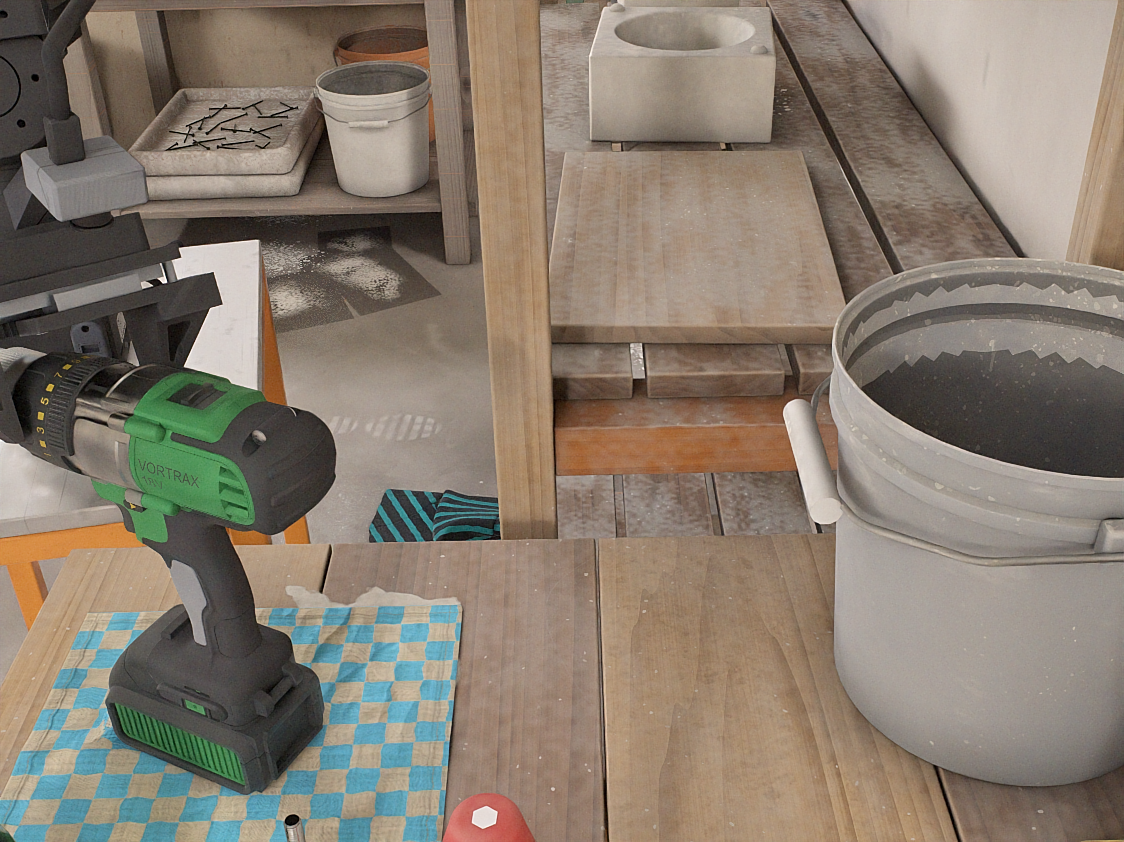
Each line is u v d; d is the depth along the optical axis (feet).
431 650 2.479
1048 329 2.363
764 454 2.875
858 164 3.922
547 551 2.734
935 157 3.955
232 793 2.191
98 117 9.700
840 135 4.135
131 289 1.936
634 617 2.551
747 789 2.177
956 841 2.077
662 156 3.875
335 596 2.627
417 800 2.169
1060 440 2.449
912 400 2.420
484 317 9.589
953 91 4.014
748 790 2.175
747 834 2.098
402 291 9.985
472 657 2.466
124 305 1.921
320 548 2.762
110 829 2.135
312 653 2.480
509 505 2.930
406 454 8.071
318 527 7.454
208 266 4.131
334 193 10.318
